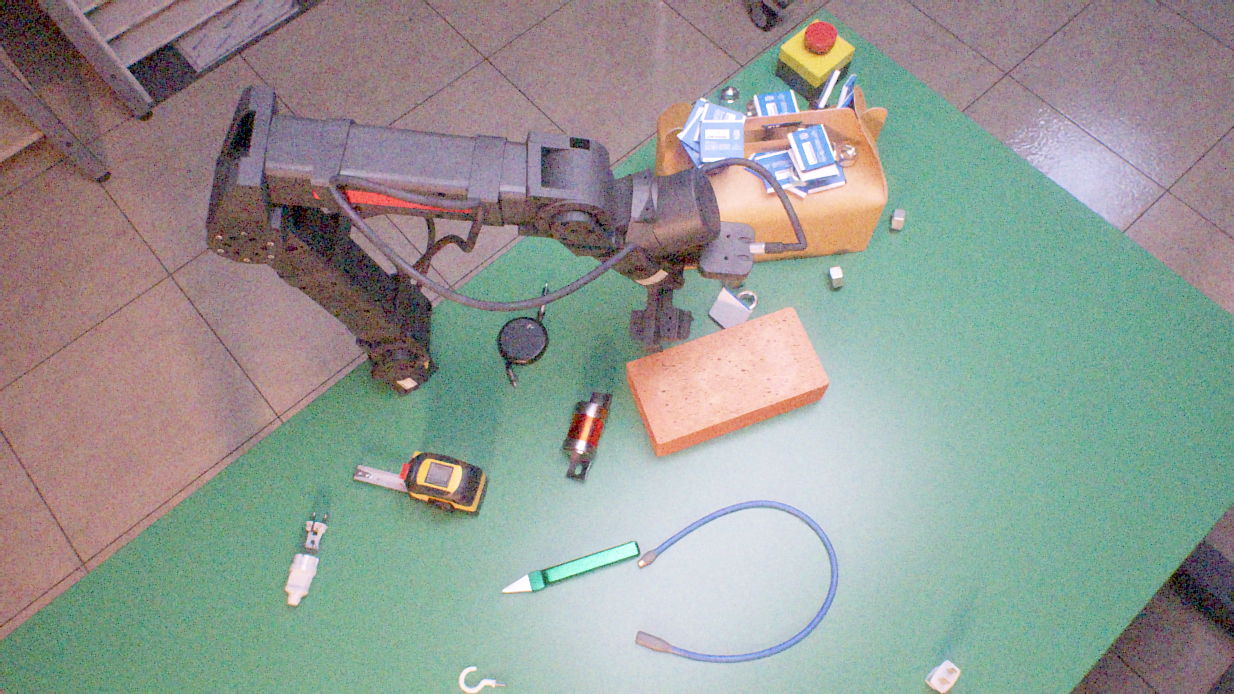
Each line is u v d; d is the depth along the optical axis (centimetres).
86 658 90.4
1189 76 210.0
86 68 220.6
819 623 89.7
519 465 97.2
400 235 198.8
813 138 92.9
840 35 120.0
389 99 214.1
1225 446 95.8
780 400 94.1
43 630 91.6
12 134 190.8
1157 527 92.6
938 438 97.1
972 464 95.8
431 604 91.5
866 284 104.8
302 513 95.7
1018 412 98.0
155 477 177.8
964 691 86.8
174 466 178.6
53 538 173.5
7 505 176.4
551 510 95.1
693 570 92.1
